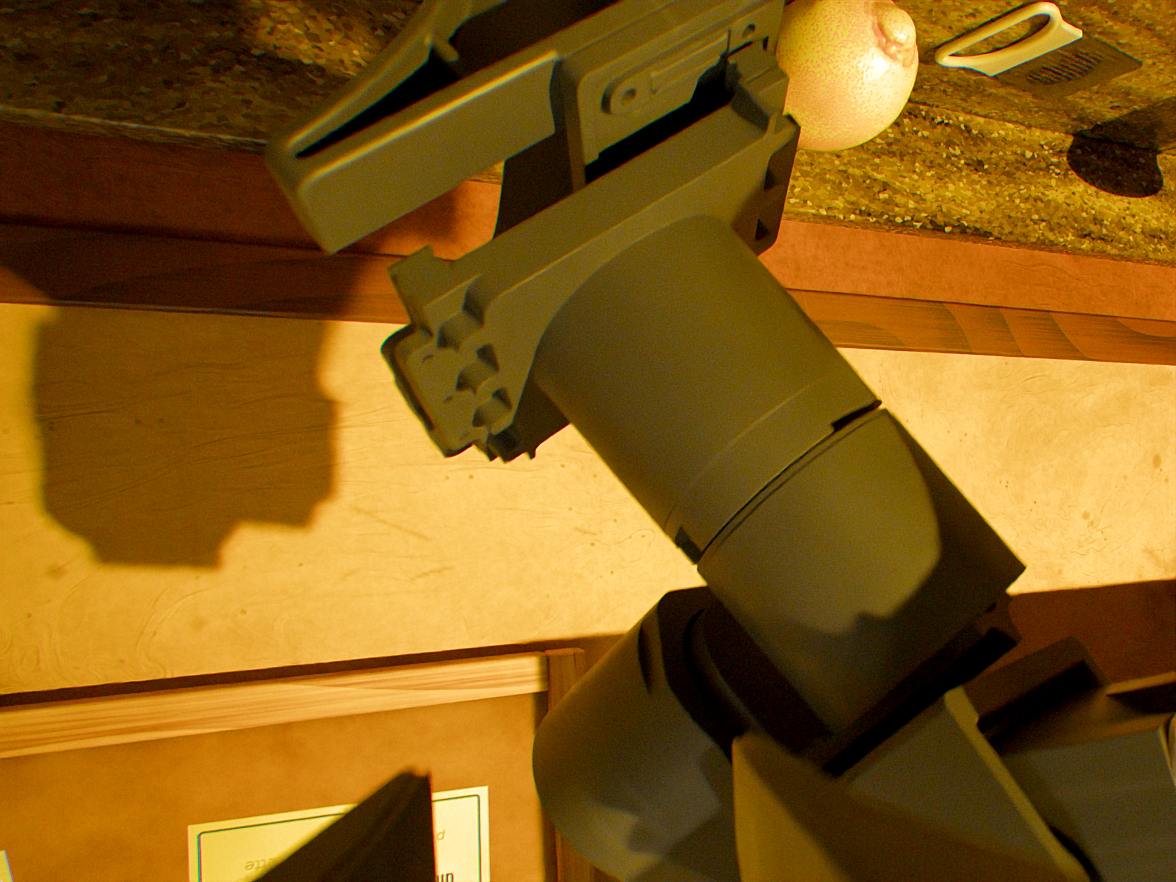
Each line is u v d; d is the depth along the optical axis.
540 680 0.518
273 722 0.458
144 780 0.440
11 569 0.427
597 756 0.223
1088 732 0.170
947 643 0.189
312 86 0.455
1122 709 0.204
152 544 0.452
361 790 0.483
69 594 0.437
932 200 0.628
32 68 0.405
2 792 0.415
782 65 0.464
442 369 0.196
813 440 0.194
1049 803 0.166
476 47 0.190
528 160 0.262
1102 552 0.745
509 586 0.531
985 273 0.681
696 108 0.209
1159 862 0.158
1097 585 0.744
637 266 0.195
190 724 0.442
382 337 0.496
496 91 0.170
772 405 0.194
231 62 0.439
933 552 0.193
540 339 0.202
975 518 0.206
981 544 0.201
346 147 0.160
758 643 0.210
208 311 0.455
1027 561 0.709
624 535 0.561
